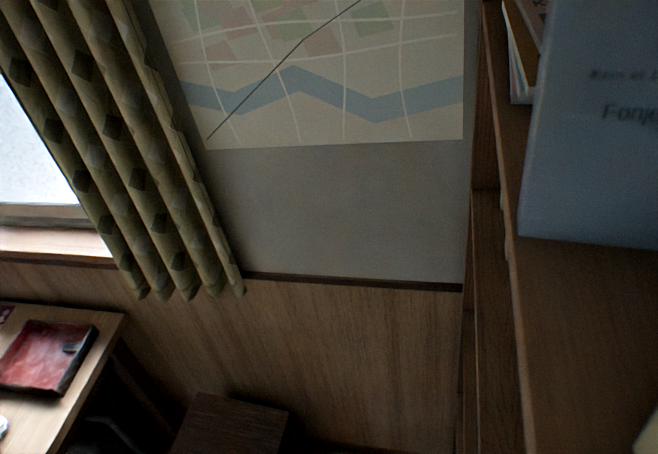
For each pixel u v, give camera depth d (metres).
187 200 0.939
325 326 1.186
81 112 0.823
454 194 0.832
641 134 0.229
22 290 1.417
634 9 0.196
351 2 0.651
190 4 0.702
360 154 0.819
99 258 1.171
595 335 0.239
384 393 1.348
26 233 1.283
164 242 0.979
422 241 0.924
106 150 0.888
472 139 0.715
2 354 1.295
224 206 0.980
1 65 0.760
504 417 0.493
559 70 0.222
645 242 0.268
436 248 0.928
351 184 0.868
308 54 0.716
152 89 0.733
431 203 0.857
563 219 0.276
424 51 0.674
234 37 0.723
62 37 0.704
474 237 0.680
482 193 0.742
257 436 1.325
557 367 0.231
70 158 0.885
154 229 0.953
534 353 0.238
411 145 0.785
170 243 0.996
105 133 0.808
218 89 0.792
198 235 0.984
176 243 1.017
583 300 0.255
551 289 0.264
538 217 0.281
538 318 0.252
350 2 0.651
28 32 0.716
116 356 1.336
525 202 0.277
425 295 1.025
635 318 0.242
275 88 0.767
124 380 1.431
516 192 0.324
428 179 0.823
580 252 0.278
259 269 1.094
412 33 0.661
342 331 1.184
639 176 0.244
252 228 1.006
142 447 1.599
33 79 0.797
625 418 0.209
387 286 1.030
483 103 0.655
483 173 0.731
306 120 0.795
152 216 0.936
